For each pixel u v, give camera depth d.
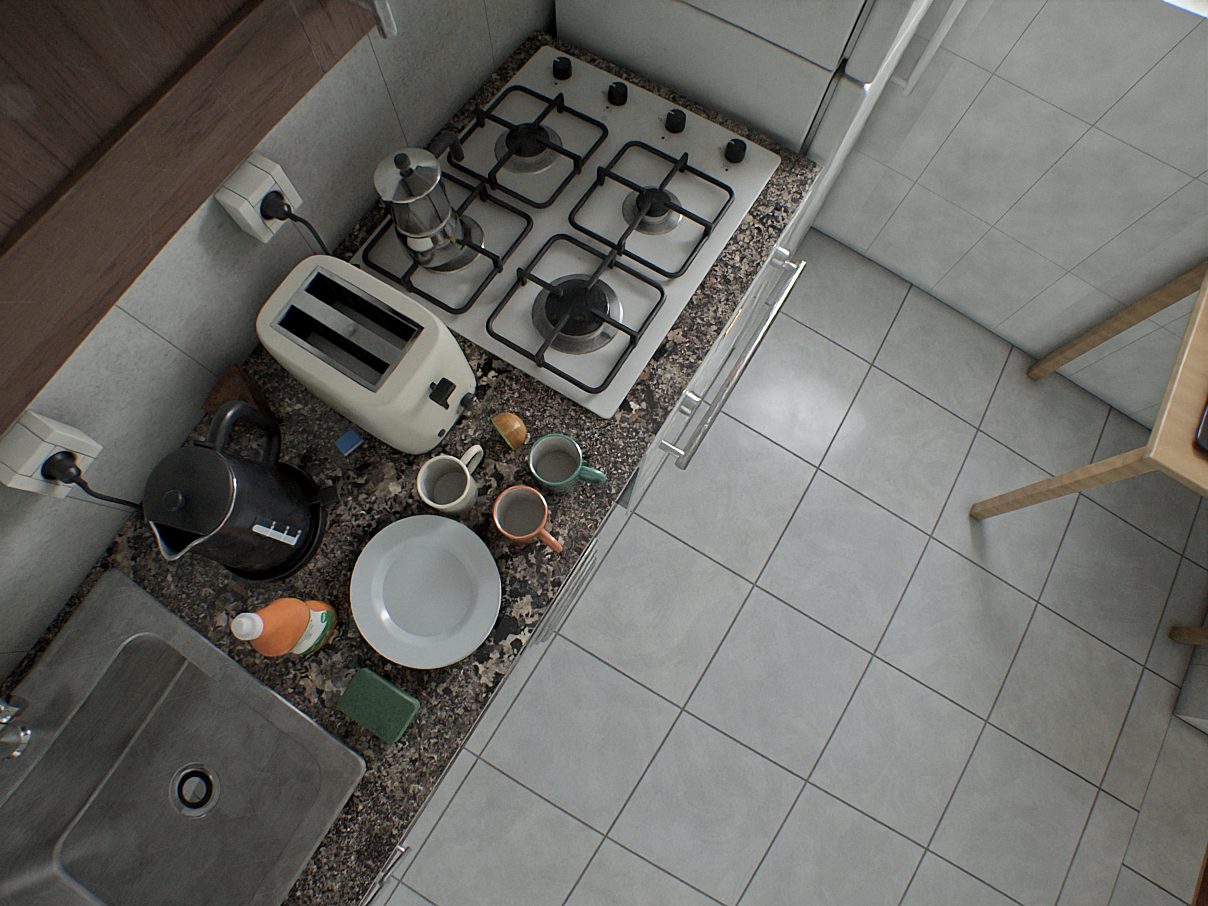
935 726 1.737
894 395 1.984
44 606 0.844
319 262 0.819
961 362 2.023
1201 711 1.686
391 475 0.944
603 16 1.094
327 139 0.877
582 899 1.597
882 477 1.916
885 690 1.759
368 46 0.839
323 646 0.879
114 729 0.933
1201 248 1.400
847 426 1.952
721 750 1.708
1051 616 1.825
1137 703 1.766
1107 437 1.978
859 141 1.707
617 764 1.690
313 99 0.810
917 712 1.746
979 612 1.822
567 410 0.978
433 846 1.617
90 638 0.864
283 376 0.978
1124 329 1.627
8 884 0.873
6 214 0.294
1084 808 1.688
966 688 1.766
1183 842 1.673
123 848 0.944
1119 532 1.898
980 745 1.726
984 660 1.787
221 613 0.884
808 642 1.788
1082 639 1.810
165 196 0.357
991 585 1.843
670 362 1.003
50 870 0.926
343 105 0.865
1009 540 1.880
